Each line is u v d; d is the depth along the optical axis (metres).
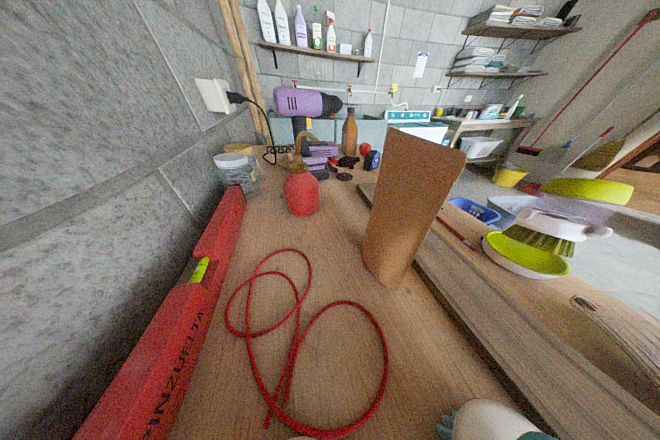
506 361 0.169
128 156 0.206
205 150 0.379
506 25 1.959
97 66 0.201
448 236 0.334
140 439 0.121
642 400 0.177
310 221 0.351
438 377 0.168
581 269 1.391
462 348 0.187
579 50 2.335
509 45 2.386
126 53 0.240
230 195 0.325
